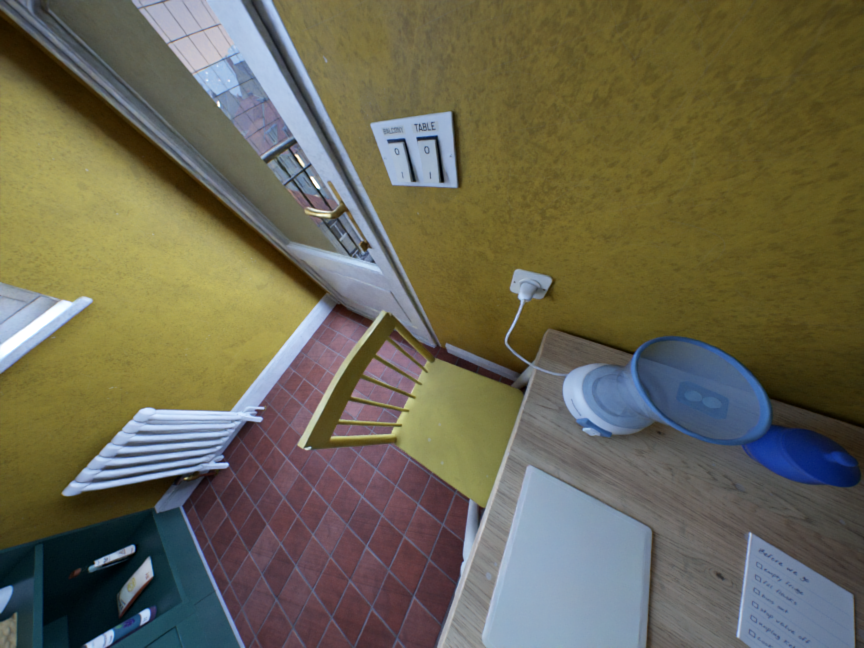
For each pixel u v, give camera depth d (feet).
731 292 0.817
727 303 0.861
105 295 2.483
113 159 2.219
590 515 1.070
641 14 0.428
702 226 0.688
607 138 0.623
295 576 3.063
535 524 1.104
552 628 0.911
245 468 4.115
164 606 2.798
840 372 0.861
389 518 3.181
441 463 2.189
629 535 1.000
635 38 0.456
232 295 3.690
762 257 0.675
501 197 0.967
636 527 1.008
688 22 0.411
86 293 2.359
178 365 3.336
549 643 0.891
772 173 0.520
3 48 1.605
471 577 1.070
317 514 3.424
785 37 0.376
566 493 1.138
